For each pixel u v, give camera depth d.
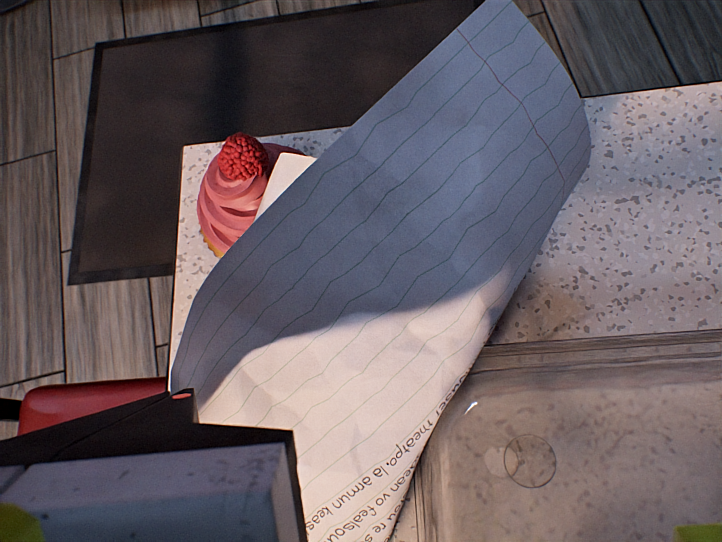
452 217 0.154
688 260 0.265
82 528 0.074
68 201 1.230
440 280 0.154
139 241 1.169
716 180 0.275
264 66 1.260
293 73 1.243
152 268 1.148
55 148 1.280
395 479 0.161
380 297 0.155
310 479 0.164
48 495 0.076
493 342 0.266
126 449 0.091
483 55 0.157
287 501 0.081
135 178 1.218
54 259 1.190
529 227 0.165
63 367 1.113
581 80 1.144
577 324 0.263
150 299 1.133
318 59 1.245
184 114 1.251
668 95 0.292
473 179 0.155
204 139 1.223
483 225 0.156
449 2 1.242
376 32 1.245
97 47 1.349
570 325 0.263
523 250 0.166
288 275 0.157
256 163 0.230
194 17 1.339
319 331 0.159
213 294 0.150
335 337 0.158
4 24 1.418
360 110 1.190
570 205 0.281
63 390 0.586
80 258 1.179
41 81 1.345
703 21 1.146
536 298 0.270
